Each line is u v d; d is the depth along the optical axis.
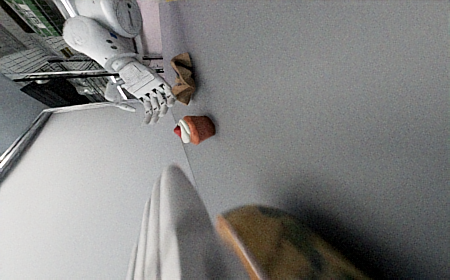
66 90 1.122
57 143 0.635
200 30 0.182
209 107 0.212
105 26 0.198
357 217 0.062
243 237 0.064
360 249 0.063
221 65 0.149
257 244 0.059
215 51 0.155
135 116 0.838
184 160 0.619
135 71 0.202
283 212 0.080
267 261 0.053
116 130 0.732
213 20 0.145
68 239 0.384
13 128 1.036
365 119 0.053
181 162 0.610
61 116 0.783
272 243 0.059
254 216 0.076
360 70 0.051
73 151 0.608
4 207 0.429
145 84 0.204
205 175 0.341
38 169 0.532
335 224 0.072
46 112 0.760
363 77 0.051
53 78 0.802
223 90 0.157
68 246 0.373
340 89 0.058
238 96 0.131
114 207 0.454
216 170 0.246
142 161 0.598
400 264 0.052
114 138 0.687
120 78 0.217
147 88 0.208
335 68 0.058
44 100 1.026
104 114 0.829
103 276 0.337
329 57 0.059
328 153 0.068
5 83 1.051
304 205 0.087
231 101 0.145
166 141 0.700
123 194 0.487
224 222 0.078
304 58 0.069
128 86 0.212
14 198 0.450
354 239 0.065
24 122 1.129
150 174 0.554
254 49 0.099
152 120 0.163
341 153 0.062
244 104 0.124
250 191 0.148
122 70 0.210
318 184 0.076
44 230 0.395
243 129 0.135
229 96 0.147
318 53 0.063
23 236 0.381
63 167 0.547
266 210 0.081
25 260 0.347
